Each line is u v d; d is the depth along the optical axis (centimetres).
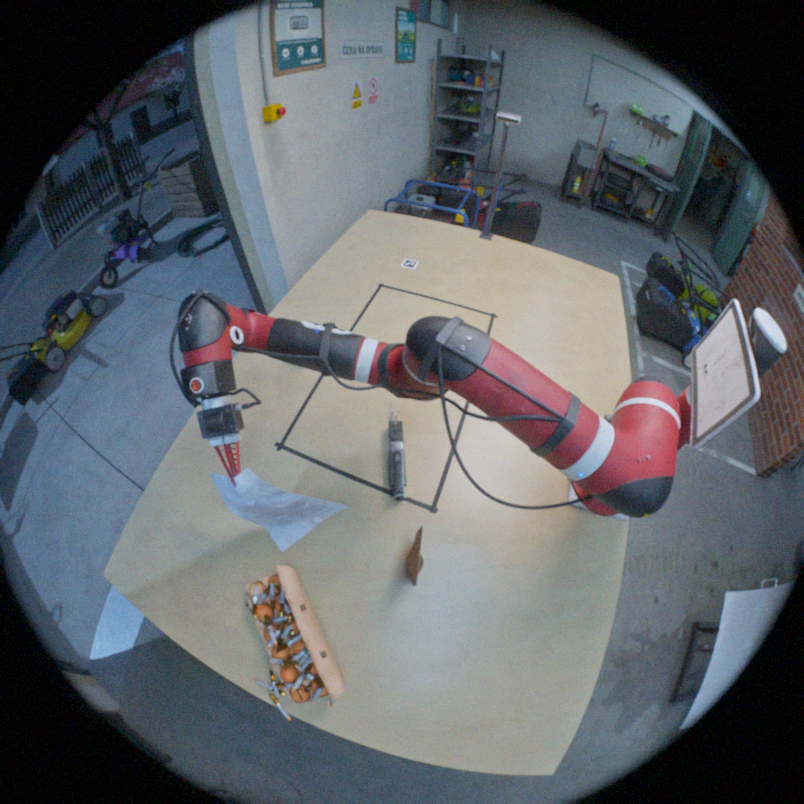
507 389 43.5
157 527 72.4
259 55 74.3
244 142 102.3
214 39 55.0
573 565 70.1
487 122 333.6
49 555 121.0
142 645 108.1
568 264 134.1
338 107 138.6
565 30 170.2
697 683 89.7
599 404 94.5
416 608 66.0
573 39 179.5
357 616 64.9
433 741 49.3
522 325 111.2
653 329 204.6
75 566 122.4
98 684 83.5
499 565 70.9
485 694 55.2
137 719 80.2
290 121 114.6
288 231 152.4
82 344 213.6
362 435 88.3
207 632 60.0
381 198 239.5
